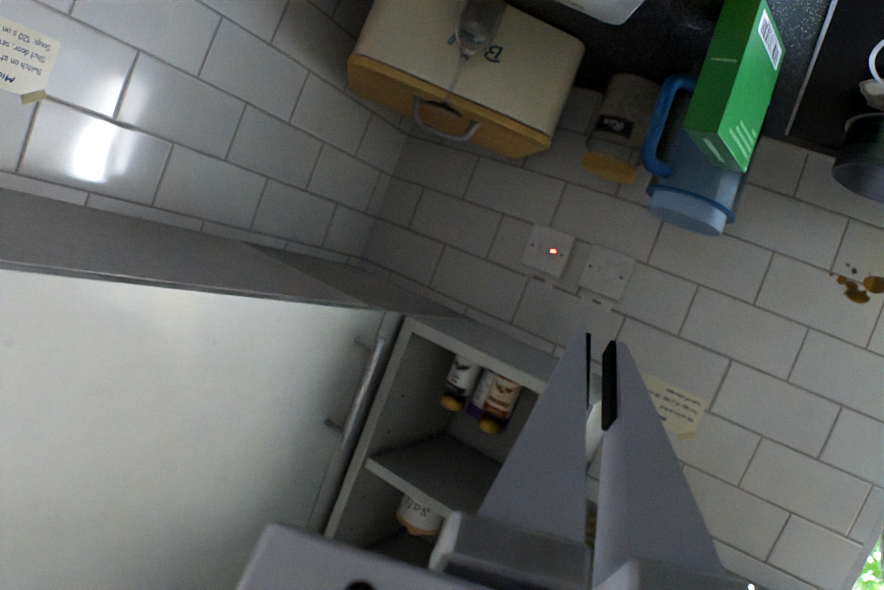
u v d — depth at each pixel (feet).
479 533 0.344
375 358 2.348
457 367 2.725
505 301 3.476
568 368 0.512
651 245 3.100
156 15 2.061
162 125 2.301
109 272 1.368
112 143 2.128
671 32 2.215
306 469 2.452
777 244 2.785
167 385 1.591
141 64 2.098
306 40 2.806
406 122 3.848
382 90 2.836
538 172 3.451
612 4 2.079
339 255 3.784
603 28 2.446
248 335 1.827
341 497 2.715
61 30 1.767
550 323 3.333
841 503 2.511
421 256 3.778
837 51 1.747
